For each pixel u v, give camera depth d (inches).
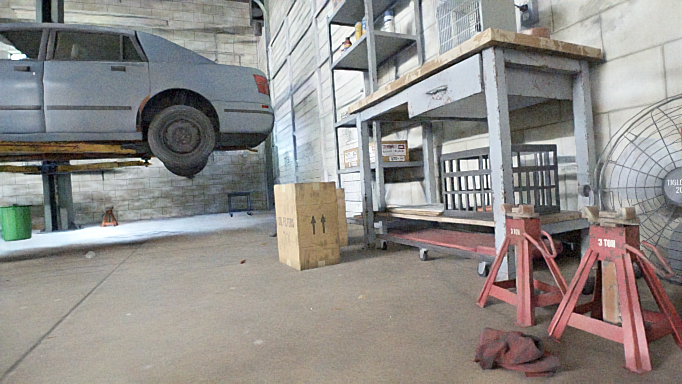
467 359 28.68
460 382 25.41
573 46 49.87
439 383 25.51
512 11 52.35
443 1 56.94
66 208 192.45
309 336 35.56
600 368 25.41
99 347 35.19
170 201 278.34
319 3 162.83
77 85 121.45
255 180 304.66
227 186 295.55
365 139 82.34
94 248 113.70
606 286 29.02
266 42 258.39
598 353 27.60
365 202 82.17
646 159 39.59
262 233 127.98
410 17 99.85
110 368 30.56
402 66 105.33
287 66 212.33
